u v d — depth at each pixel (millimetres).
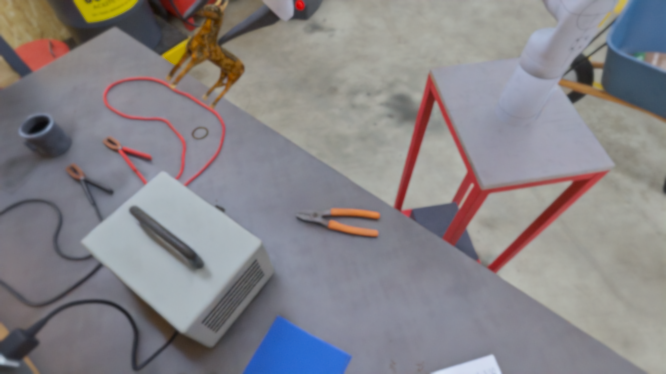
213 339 610
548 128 855
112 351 632
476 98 906
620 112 2154
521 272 1635
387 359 627
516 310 672
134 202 618
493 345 640
